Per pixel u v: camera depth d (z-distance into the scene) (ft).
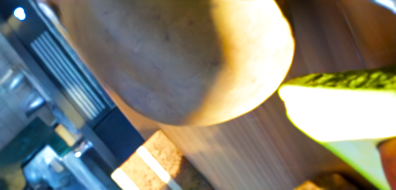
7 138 7.235
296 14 0.589
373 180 0.511
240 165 1.272
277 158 1.019
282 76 0.515
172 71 0.456
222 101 0.484
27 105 6.498
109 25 0.445
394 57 0.500
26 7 5.024
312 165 0.901
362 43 0.528
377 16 0.475
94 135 5.689
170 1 0.417
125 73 0.504
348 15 0.512
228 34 0.432
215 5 0.422
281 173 1.071
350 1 0.492
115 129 5.934
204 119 0.515
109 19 0.441
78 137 6.739
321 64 0.628
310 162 0.898
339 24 0.537
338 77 0.461
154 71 0.467
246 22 0.435
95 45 0.489
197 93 0.473
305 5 0.561
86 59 0.531
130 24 0.434
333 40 0.569
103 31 0.456
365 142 0.467
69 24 0.511
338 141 0.511
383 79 0.396
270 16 0.453
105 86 1.894
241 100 0.493
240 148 1.163
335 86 0.442
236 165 1.301
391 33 0.476
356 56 0.555
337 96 0.447
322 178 0.801
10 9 4.921
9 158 6.622
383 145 0.436
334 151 0.536
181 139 1.564
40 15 5.139
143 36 0.436
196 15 0.421
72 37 0.523
